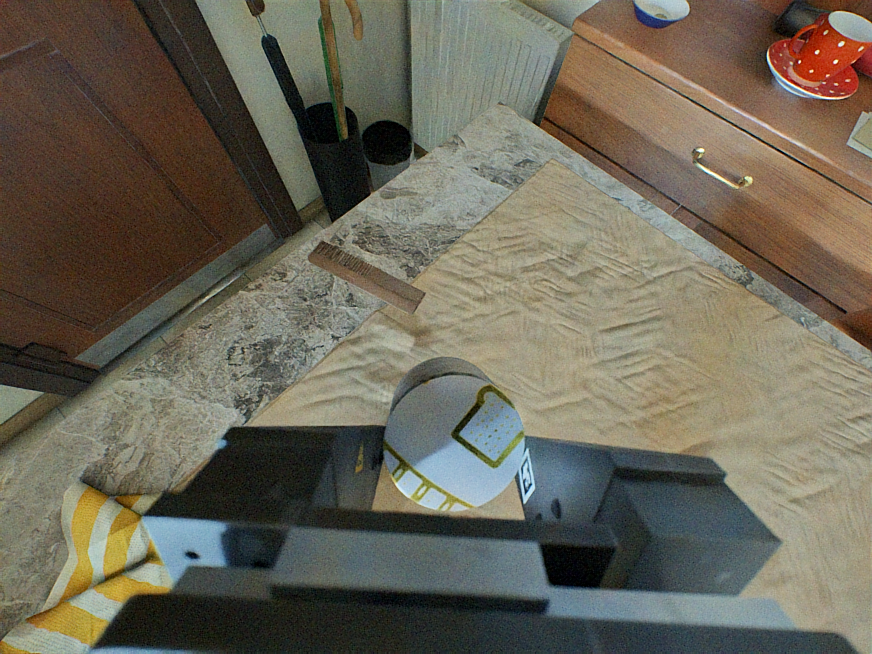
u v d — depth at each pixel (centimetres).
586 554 5.3
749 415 41.7
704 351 44.5
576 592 5.1
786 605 34.7
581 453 8.7
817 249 59.5
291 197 135.9
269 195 125.0
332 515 5.4
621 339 44.3
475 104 115.6
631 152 69.4
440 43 107.9
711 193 64.7
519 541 5.2
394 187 51.1
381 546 5.0
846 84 55.0
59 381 110.0
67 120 73.8
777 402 42.6
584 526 5.5
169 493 5.6
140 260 106.1
